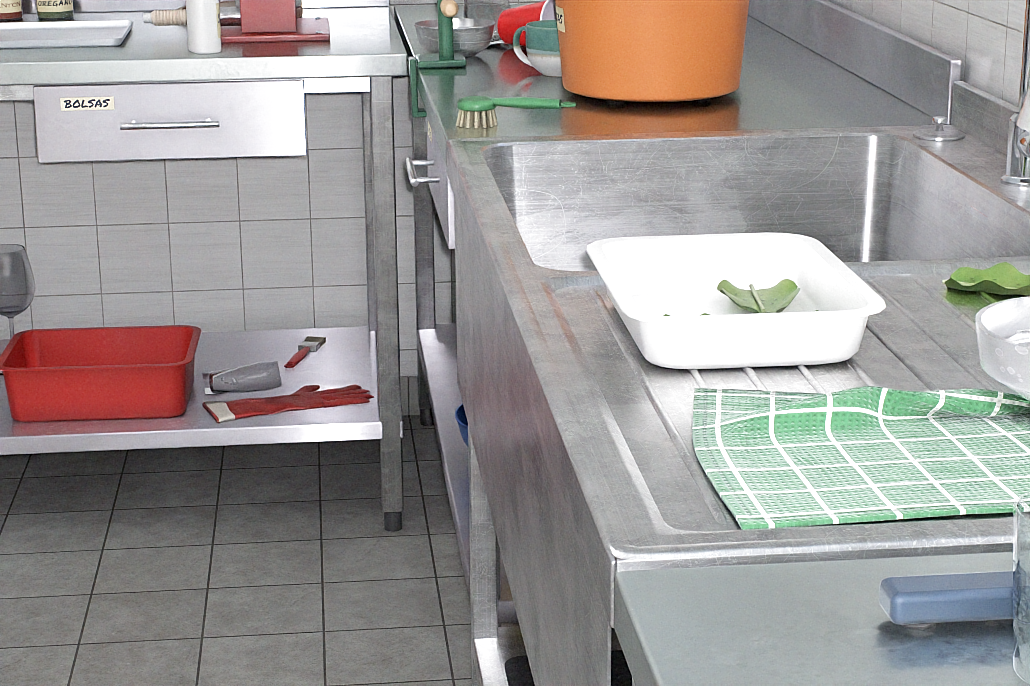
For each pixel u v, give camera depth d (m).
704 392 1.518
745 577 1.173
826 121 2.664
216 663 3.088
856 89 2.924
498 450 2.013
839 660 1.064
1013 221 2.151
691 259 1.813
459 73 3.106
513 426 1.843
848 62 3.094
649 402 1.509
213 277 4.133
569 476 1.383
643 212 2.561
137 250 4.099
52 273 4.094
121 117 3.317
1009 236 2.163
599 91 2.791
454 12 3.044
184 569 3.451
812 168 2.570
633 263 1.808
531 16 3.310
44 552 3.531
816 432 1.421
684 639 1.091
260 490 3.825
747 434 1.417
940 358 1.615
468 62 3.220
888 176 2.568
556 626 1.550
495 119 2.648
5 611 3.285
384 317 3.490
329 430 3.540
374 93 3.373
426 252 4.077
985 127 2.480
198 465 3.965
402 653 3.117
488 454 2.139
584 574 1.367
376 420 3.553
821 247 1.772
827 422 1.427
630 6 2.723
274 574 3.427
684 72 2.758
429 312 4.115
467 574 2.881
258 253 4.128
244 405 3.609
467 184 2.264
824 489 1.316
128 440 3.505
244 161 4.069
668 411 1.488
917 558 1.199
